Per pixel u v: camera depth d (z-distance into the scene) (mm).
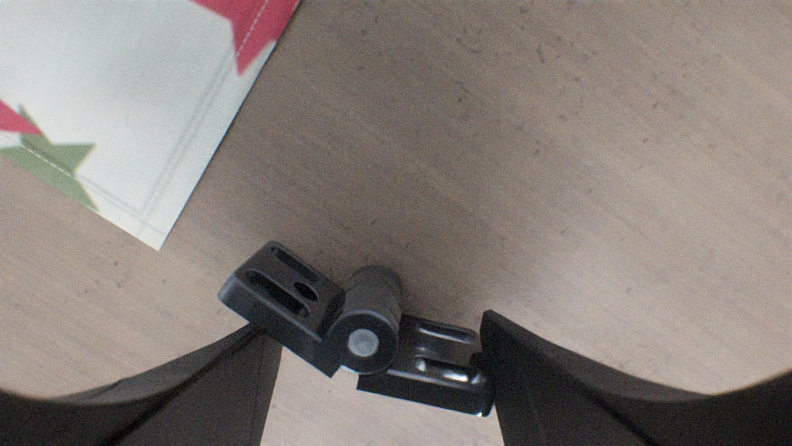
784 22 137
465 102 146
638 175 150
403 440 177
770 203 150
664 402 59
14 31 146
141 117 151
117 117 151
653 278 158
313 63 145
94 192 158
